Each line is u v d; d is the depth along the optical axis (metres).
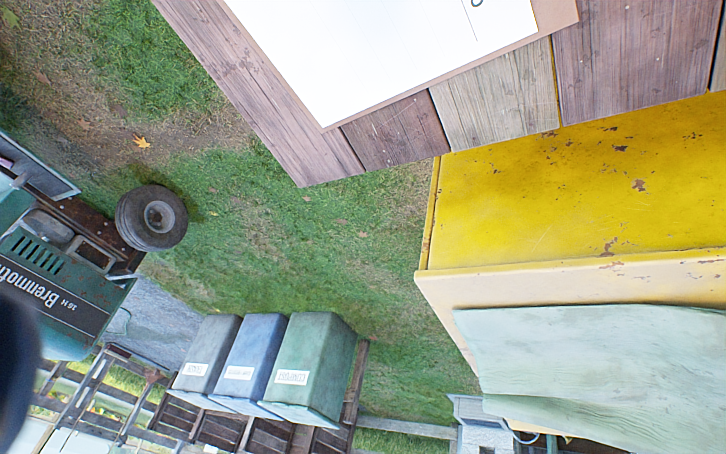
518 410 0.771
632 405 0.698
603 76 0.396
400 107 0.479
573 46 0.380
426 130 0.498
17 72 1.769
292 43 0.438
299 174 0.619
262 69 0.480
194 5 0.434
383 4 0.384
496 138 0.483
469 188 0.727
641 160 0.592
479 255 0.624
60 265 1.986
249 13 0.422
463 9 0.371
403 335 3.154
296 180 0.632
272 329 3.298
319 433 4.805
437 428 5.085
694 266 0.472
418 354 3.429
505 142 0.758
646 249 0.507
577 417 0.730
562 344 0.675
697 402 0.624
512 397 0.787
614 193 0.579
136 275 3.448
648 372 0.648
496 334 0.691
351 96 0.476
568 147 0.676
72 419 5.373
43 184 1.839
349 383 4.677
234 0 0.414
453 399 4.251
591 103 0.421
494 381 0.779
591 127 0.679
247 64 0.479
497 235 0.632
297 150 0.577
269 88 0.500
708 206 0.504
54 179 1.779
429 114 0.478
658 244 0.504
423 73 0.432
